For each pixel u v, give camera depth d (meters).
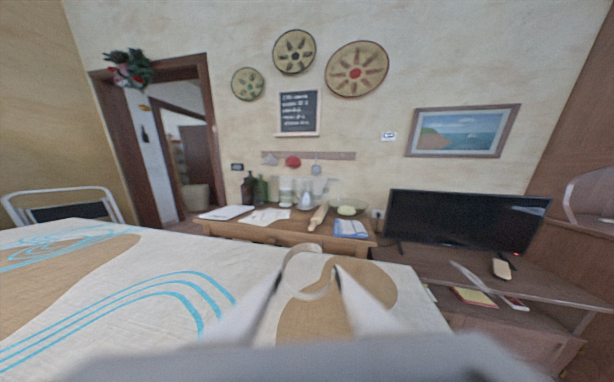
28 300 0.312
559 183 0.620
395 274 0.423
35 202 1.014
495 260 0.622
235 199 1.156
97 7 0.983
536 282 0.539
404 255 0.683
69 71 1.084
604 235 0.490
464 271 0.586
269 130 0.948
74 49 1.094
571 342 0.497
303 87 0.837
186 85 1.937
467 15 0.625
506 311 0.580
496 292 0.499
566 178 0.601
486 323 0.546
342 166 0.907
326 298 0.339
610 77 0.522
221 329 0.066
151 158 1.674
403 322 0.291
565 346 0.505
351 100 0.802
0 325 0.264
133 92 1.488
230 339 0.061
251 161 1.036
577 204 0.701
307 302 0.328
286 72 0.800
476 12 0.617
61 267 0.410
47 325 0.267
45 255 0.459
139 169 1.403
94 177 1.238
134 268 0.415
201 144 2.581
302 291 0.356
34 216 0.987
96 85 1.140
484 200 0.618
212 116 0.996
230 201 1.172
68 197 1.132
